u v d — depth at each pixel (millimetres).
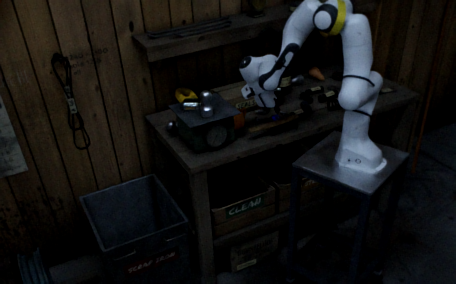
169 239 2212
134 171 2731
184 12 2349
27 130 2308
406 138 2684
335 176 1941
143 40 2212
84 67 2269
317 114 2410
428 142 3710
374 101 1868
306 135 2293
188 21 2385
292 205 2183
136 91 2461
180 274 2453
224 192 2752
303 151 2830
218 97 2263
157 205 2708
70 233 2761
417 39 3212
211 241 2398
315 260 2722
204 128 2096
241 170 2751
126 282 2297
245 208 2417
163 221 2686
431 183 3260
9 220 2530
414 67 3352
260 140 2229
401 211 3033
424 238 2811
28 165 2409
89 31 2189
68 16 2111
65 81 2263
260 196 2421
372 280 2561
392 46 3139
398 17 3023
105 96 2399
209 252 2437
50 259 2796
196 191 2165
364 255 2728
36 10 2038
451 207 3032
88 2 2118
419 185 3251
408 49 3225
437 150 3604
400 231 2877
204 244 2386
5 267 2196
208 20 2415
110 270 2205
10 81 2146
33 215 2581
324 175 1953
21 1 1993
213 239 2434
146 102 2523
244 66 2027
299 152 2878
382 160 2000
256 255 2674
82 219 2745
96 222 2595
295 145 2876
